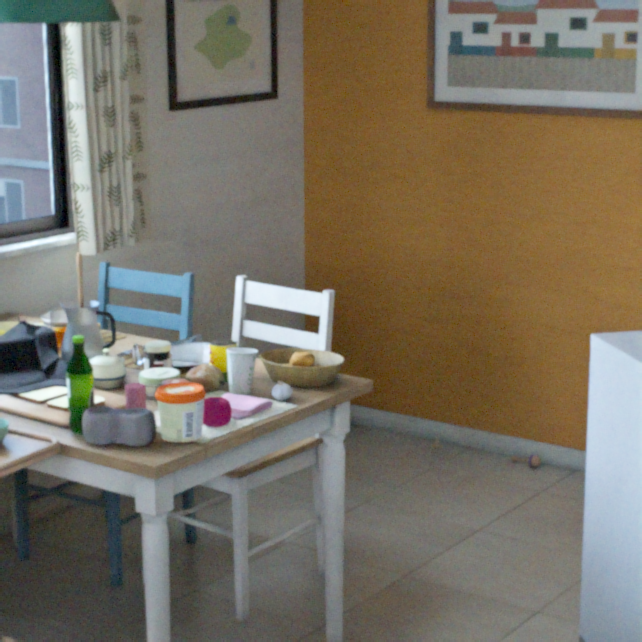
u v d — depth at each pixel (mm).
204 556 4509
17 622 4048
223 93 5295
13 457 3102
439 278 5494
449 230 5427
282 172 5665
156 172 5065
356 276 5725
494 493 5054
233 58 5314
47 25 4659
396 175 5521
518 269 5283
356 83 5549
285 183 5691
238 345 4403
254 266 5598
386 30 5423
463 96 5272
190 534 4593
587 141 5022
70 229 4799
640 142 4906
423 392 5640
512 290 5314
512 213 5253
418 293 5565
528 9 5050
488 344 5421
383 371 5736
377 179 5577
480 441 5511
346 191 5675
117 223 4685
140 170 4802
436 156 5398
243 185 5475
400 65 5416
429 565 4433
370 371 5774
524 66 5102
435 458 5431
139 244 5042
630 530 3311
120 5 4581
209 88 5226
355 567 4418
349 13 5507
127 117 4663
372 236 5642
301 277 5864
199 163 5248
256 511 4891
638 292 5017
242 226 5503
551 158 5117
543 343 5280
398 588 4263
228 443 3277
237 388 3593
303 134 5745
